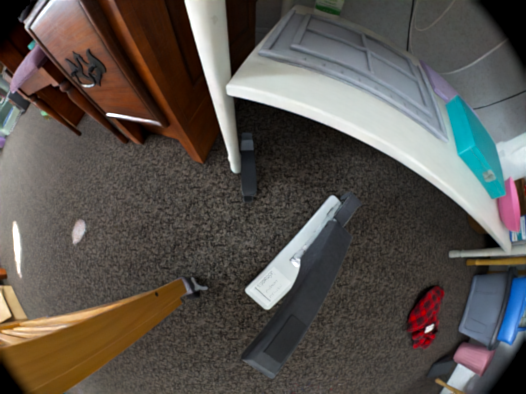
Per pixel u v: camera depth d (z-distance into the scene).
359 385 0.323
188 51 0.212
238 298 0.400
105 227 0.427
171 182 0.459
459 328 0.326
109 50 0.110
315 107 0.167
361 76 0.181
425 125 0.166
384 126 0.167
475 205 0.150
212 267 0.416
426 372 0.295
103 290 0.384
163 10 0.114
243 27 0.316
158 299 0.226
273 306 0.397
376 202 0.458
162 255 0.418
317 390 0.328
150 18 0.108
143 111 0.252
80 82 0.155
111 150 0.482
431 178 0.165
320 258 0.240
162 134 0.483
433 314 0.342
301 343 0.373
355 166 0.479
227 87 0.176
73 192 0.448
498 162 0.126
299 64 0.178
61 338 0.052
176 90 0.236
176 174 0.464
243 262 0.420
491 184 0.136
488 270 0.385
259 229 0.438
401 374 0.315
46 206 0.431
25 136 0.536
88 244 0.412
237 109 0.512
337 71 0.169
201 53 0.132
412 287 0.400
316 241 0.312
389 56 0.207
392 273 0.412
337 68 0.181
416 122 0.172
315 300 0.201
